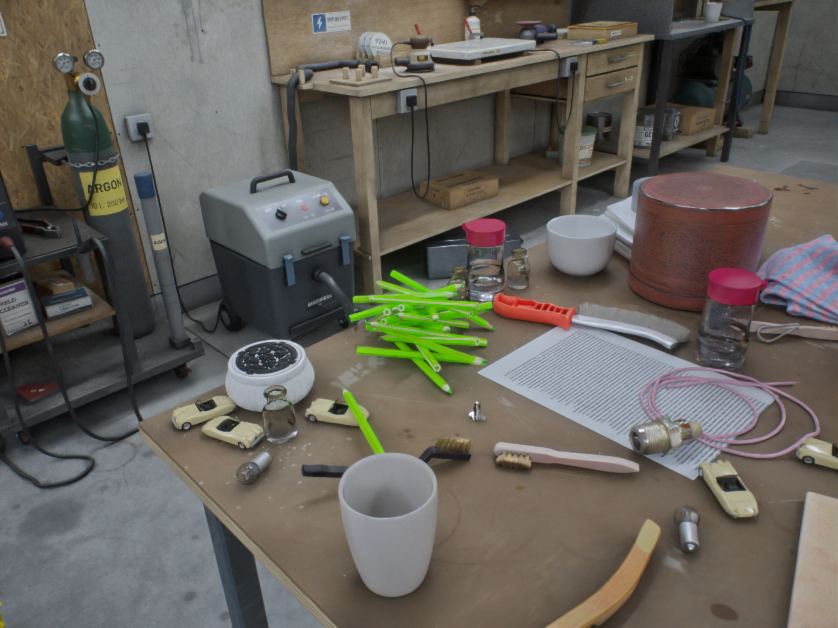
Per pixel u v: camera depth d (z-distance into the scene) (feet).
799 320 3.231
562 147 12.383
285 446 2.539
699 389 2.755
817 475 2.289
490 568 1.996
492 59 9.813
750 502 2.130
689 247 3.207
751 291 2.705
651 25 11.983
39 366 7.449
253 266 7.791
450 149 11.999
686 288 3.298
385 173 11.148
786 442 2.446
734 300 2.724
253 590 3.092
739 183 3.403
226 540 2.882
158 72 8.182
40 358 7.604
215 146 8.980
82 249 6.154
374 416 2.684
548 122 13.653
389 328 2.970
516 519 2.165
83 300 6.833
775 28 19.376
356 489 1.946
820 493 2.214
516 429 2.575
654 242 3.322
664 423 2.373
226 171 9.202
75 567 5.484
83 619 5.039
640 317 3.200
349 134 10.399
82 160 6.922
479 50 9.296
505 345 3.132
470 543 2.084
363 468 1.942
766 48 19.393
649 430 2.357
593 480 2.310
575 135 11.367
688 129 14.108
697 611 1.839
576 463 2.353
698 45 15.789
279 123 9.518
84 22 7.480
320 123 9.979
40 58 7.304
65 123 6.798
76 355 7.632
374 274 9.213
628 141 12.587
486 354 3.068
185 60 8.355
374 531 1.748
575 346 3.093
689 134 14.164
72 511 6.057
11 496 6.263
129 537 5.751
